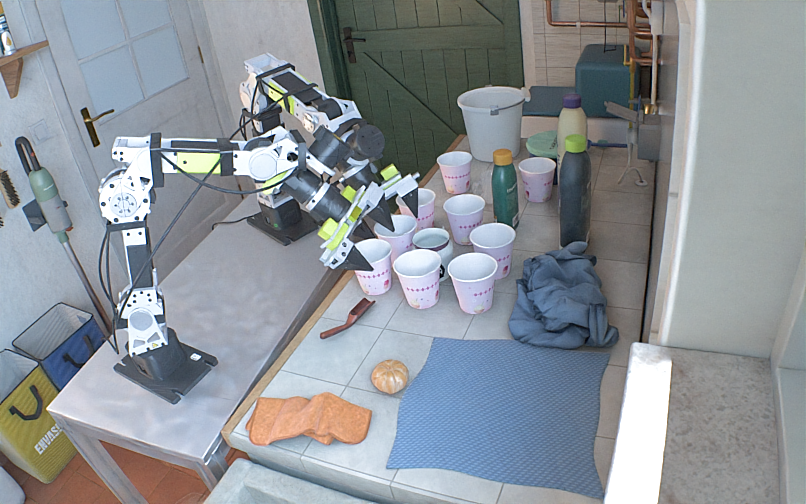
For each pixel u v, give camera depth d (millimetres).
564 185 1047
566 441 768
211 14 2773
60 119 2073
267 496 815
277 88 1099
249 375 998
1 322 1915
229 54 2884
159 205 2700
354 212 983
